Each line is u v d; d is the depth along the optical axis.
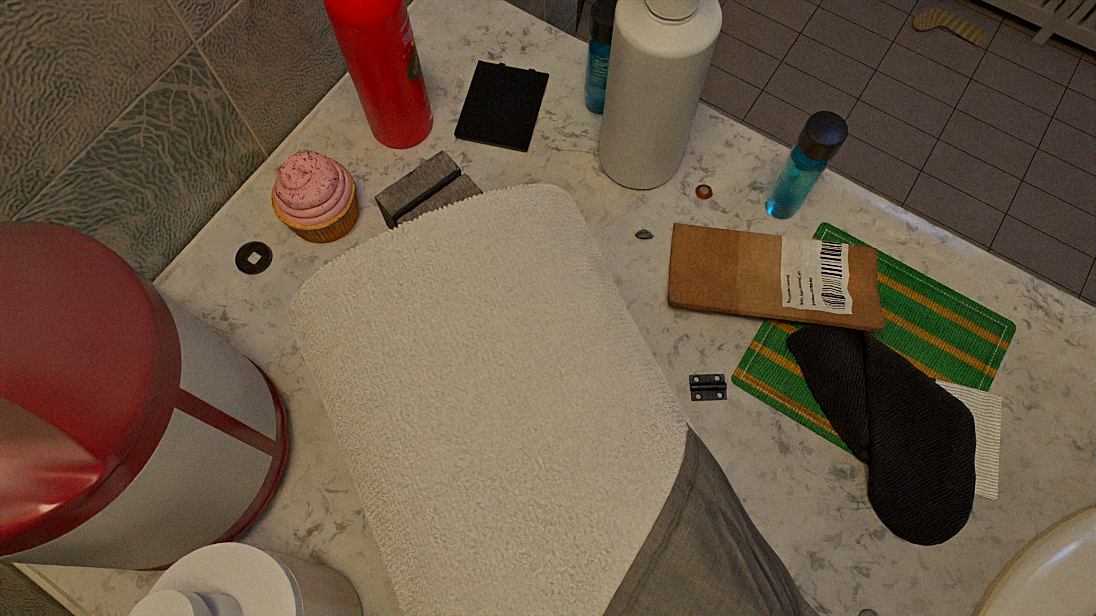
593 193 0.583
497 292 0.420
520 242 0.433
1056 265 1.552
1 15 0.361
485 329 0.415
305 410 0.518
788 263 0.555
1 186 0.408
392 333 0.415
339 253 0.563
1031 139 1.665
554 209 0.457
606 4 0.518
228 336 0.538
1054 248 1.567
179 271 0.556
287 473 0.503
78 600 0.473
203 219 0.567
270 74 0.547
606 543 0.374
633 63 0.454
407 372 0.411
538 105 0.608
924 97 1.705
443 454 0.397
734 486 0.502
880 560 0.485
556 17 0.949
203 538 0.432
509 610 0.370
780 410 0.518
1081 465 0.508
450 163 0.537
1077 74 1.731
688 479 0.397
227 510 0.432
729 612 0.366
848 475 0.505
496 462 0.392
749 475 0.504
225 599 0.339
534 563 0.375
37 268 0.301
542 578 0.372
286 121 0.591
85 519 0.323
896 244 0.569
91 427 0.299
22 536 0.301
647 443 0.398
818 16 1.789
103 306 0.314
